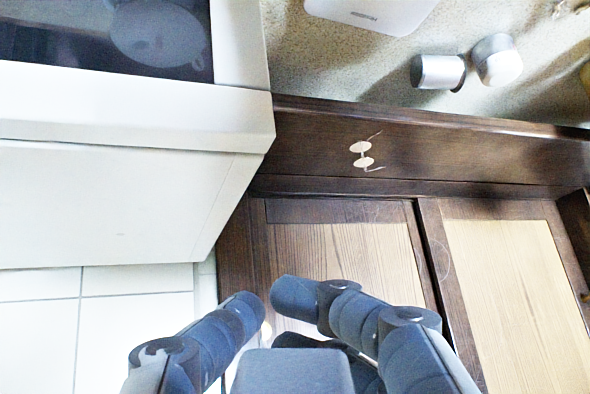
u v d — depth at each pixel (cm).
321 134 66.1
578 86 81.6
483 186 97.2
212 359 13.0
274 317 77.5
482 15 60.7
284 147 68.5
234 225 68.8
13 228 41.4
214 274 66.3
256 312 16.7
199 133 30.2
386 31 58.7
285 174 78.4
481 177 91.8
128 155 31.4
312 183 83.4
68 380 53.7
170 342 12.5
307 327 79.2
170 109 29.8
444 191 97.1
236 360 60.7
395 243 93.6
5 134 27.4
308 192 87.4
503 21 62.4
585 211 106.2
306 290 15.3
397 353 10.3
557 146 81.7
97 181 34.5
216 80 32.2
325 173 79.8
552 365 92.2
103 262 55.8
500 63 62.7
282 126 62.6
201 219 45.6
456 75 65.1
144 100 29.4
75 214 40.2
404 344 10.6
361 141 69.5
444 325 89.1
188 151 32.5
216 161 33.9
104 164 32.1
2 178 32.2
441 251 93.8
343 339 13.8
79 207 38.8
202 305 63.8
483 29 63.4
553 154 85.1
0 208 36.9
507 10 60.4
